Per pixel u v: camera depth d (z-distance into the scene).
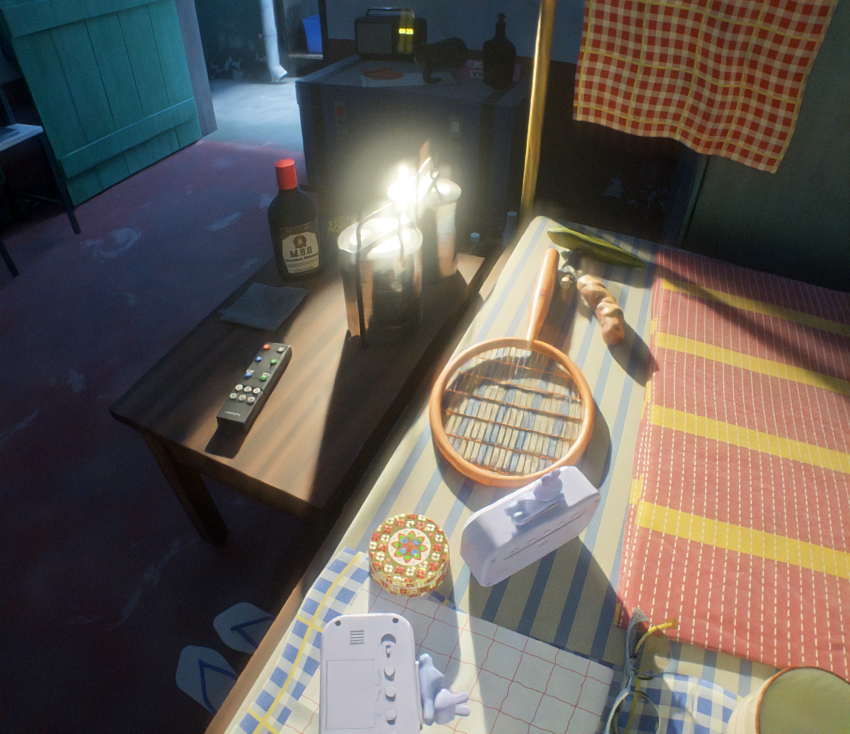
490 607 0.495
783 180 0.967
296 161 2.469
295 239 0.966
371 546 0.511
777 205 1.002
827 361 0.730
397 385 0.838
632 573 0.507
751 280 0.874
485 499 0.583
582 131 1.975
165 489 1.179
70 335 1.572
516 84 1.658
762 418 0.652
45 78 1.874
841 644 0.441
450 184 0.961
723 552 0.519
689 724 0.407
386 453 0.720
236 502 1.161
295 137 2.701
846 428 0.636
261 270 1.066
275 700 0.428
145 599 0.987
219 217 2.087
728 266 0.904
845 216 0.950
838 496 0.562
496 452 0.628
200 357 0.883
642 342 0.767
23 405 1.356
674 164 1.903
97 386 1.413
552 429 0.635
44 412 1.339
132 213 2.146
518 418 0.666
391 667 0.411
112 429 1.303
